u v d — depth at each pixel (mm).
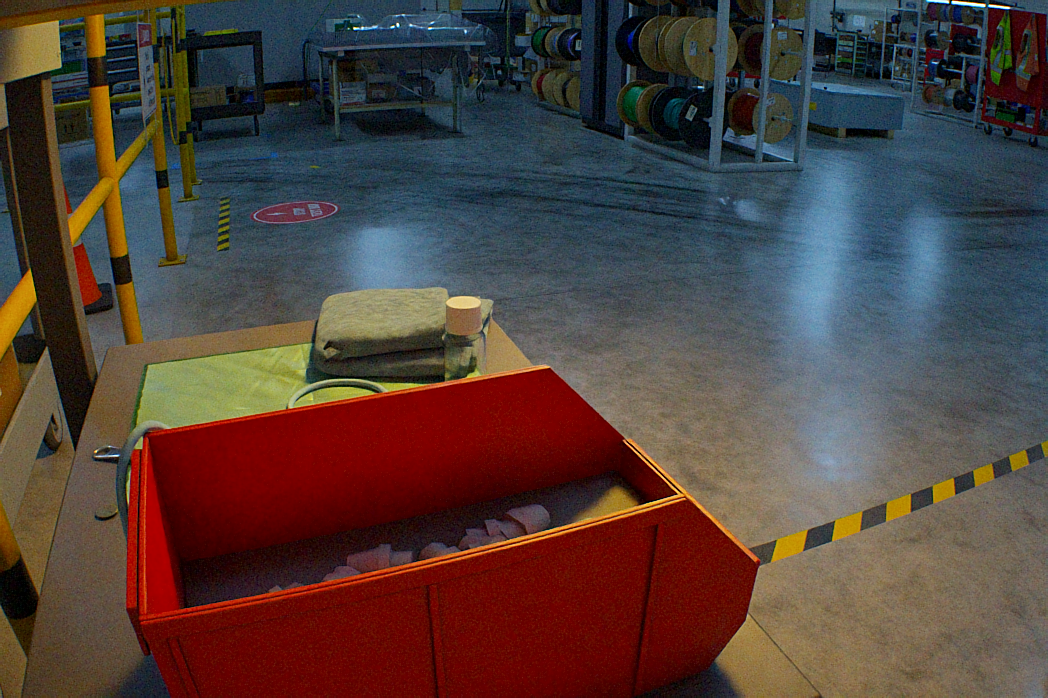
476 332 643
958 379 1961
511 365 732
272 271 2707
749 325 2294
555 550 301
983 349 2152
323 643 277
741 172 4506
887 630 1118
